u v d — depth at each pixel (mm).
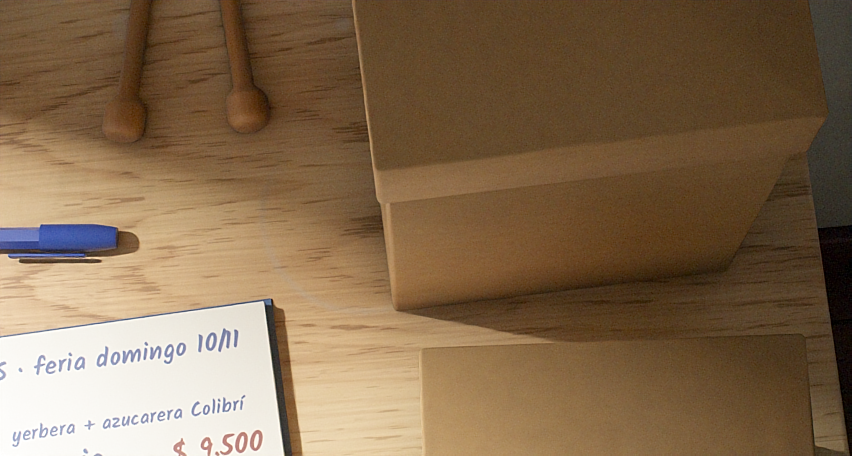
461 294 790
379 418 795
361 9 627
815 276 808
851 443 1597
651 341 647
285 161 820
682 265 789
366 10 627
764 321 803
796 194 816
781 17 625
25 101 827
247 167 819
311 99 826
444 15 626
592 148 618
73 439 786
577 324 803
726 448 639
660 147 626
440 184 635
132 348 795
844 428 794
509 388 644
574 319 804
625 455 638
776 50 623
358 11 626
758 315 804
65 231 803
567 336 802
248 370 793
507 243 724
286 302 806
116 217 815
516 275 772
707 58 622
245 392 791
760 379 644
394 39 624
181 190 817
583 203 686
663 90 620
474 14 626
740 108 618
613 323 803
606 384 644
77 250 805
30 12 836
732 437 640
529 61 622
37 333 797
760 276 808
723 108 618
